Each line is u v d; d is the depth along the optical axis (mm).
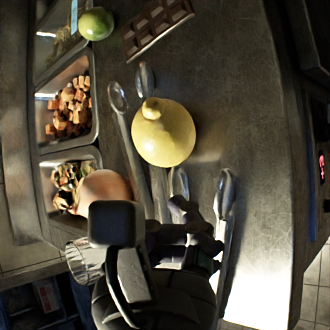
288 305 249
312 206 406
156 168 332
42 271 741
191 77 307
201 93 301
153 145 268
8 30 660
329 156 482
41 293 2685
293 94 256
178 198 185
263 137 257
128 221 73
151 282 92
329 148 485
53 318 2829
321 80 440
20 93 700
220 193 265
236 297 296
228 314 306
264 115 253
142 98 330
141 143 273
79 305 2836
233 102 275
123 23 381
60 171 610
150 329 93
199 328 101
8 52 665
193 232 146
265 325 270
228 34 266
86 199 354
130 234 72
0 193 673
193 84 307
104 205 74
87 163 579
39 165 669
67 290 3019
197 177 319
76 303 2893
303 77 417
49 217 668
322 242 470
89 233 73
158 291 103
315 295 1019
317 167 410
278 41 243
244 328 1300
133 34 362
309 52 359
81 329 2988
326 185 455
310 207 403
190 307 103
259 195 266
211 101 293
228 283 302
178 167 317
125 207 73
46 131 645
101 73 431
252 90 258
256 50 248
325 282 986
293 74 378
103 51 422
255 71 252
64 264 797
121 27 385
